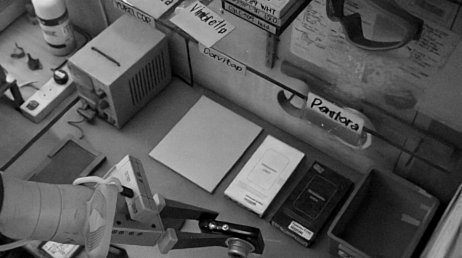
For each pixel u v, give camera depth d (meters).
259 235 0.904
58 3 1.520
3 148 1.482
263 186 1.357
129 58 1.374
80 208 0.758
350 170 1.404
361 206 1.345
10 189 0.711
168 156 1.411
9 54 1.656
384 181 1.310
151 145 1.441
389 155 1.298
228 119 1.473
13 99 1.568
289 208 1.326
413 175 1.297
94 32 1.685
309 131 1.409
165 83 1.525
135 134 1.459
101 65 1.361
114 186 0.749
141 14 0.907
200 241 0.883
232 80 1.450
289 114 1.302
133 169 0.795
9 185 0.713
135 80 1.405
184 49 1.479
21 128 1.516
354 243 1.295
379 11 0.809
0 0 1.641
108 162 1.413
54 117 1.536
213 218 0.944
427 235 1.420
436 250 0.473
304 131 1.421
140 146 1.439
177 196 1.363
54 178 1.374
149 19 0.903
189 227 1.320
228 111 1.486
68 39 1.618
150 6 0.908
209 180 1.375
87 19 1.658
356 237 1.303
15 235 0.729
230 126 1.461
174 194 1.366
